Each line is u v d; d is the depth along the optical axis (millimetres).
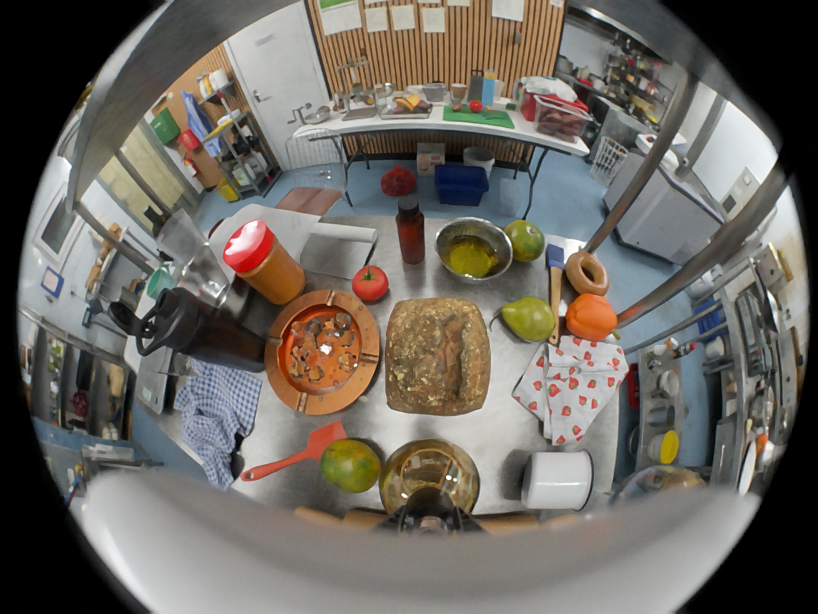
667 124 107
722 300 348
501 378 325
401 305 317
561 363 301
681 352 777
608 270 1390
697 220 793
